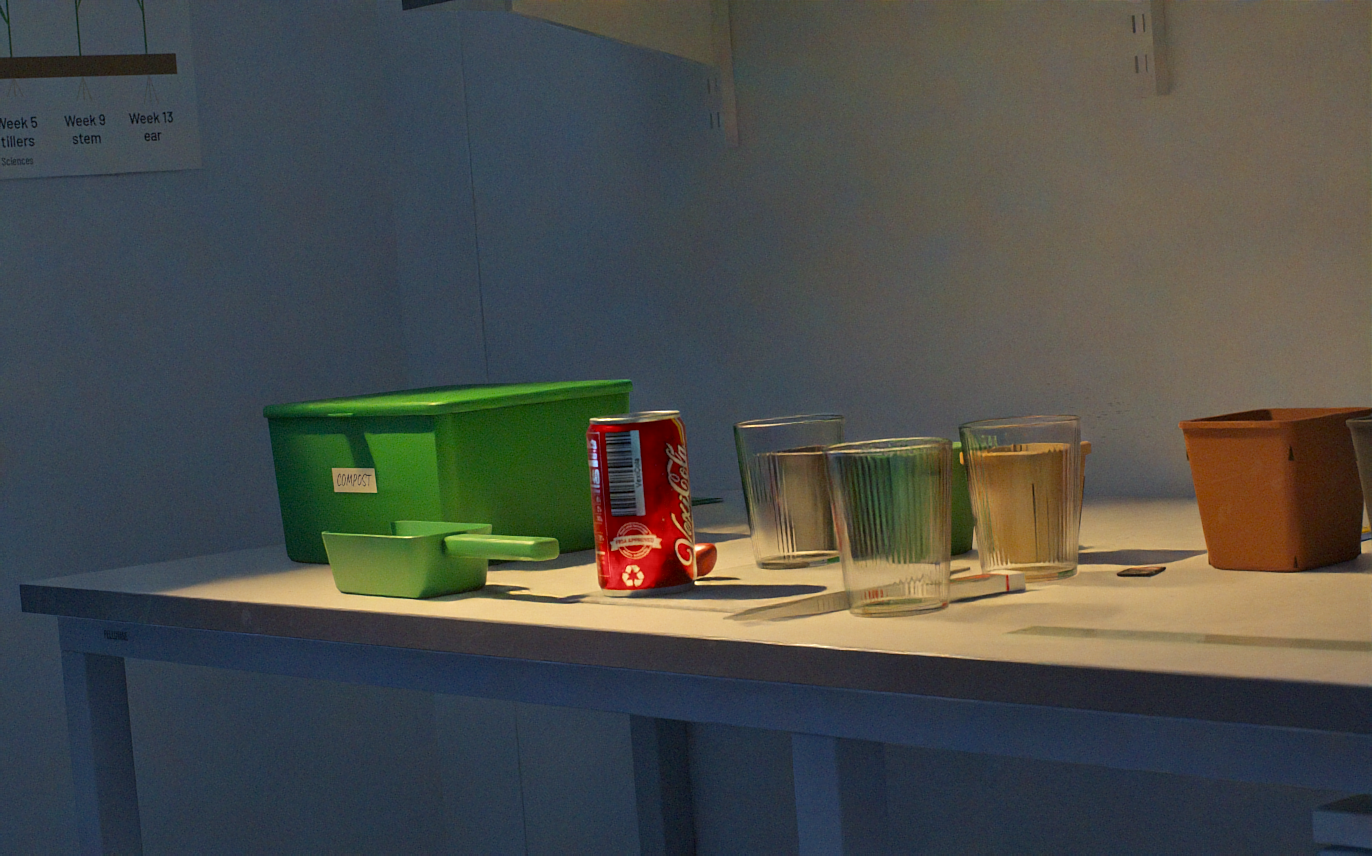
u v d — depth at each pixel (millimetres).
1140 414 2324
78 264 2845
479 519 2176
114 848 2360
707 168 2699
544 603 1916
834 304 2586
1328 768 1385
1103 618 1624
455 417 2157
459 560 2011
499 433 2185
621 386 2260
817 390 2615
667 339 2769
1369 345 2145
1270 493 1755
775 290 2644
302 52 3019
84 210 2849
